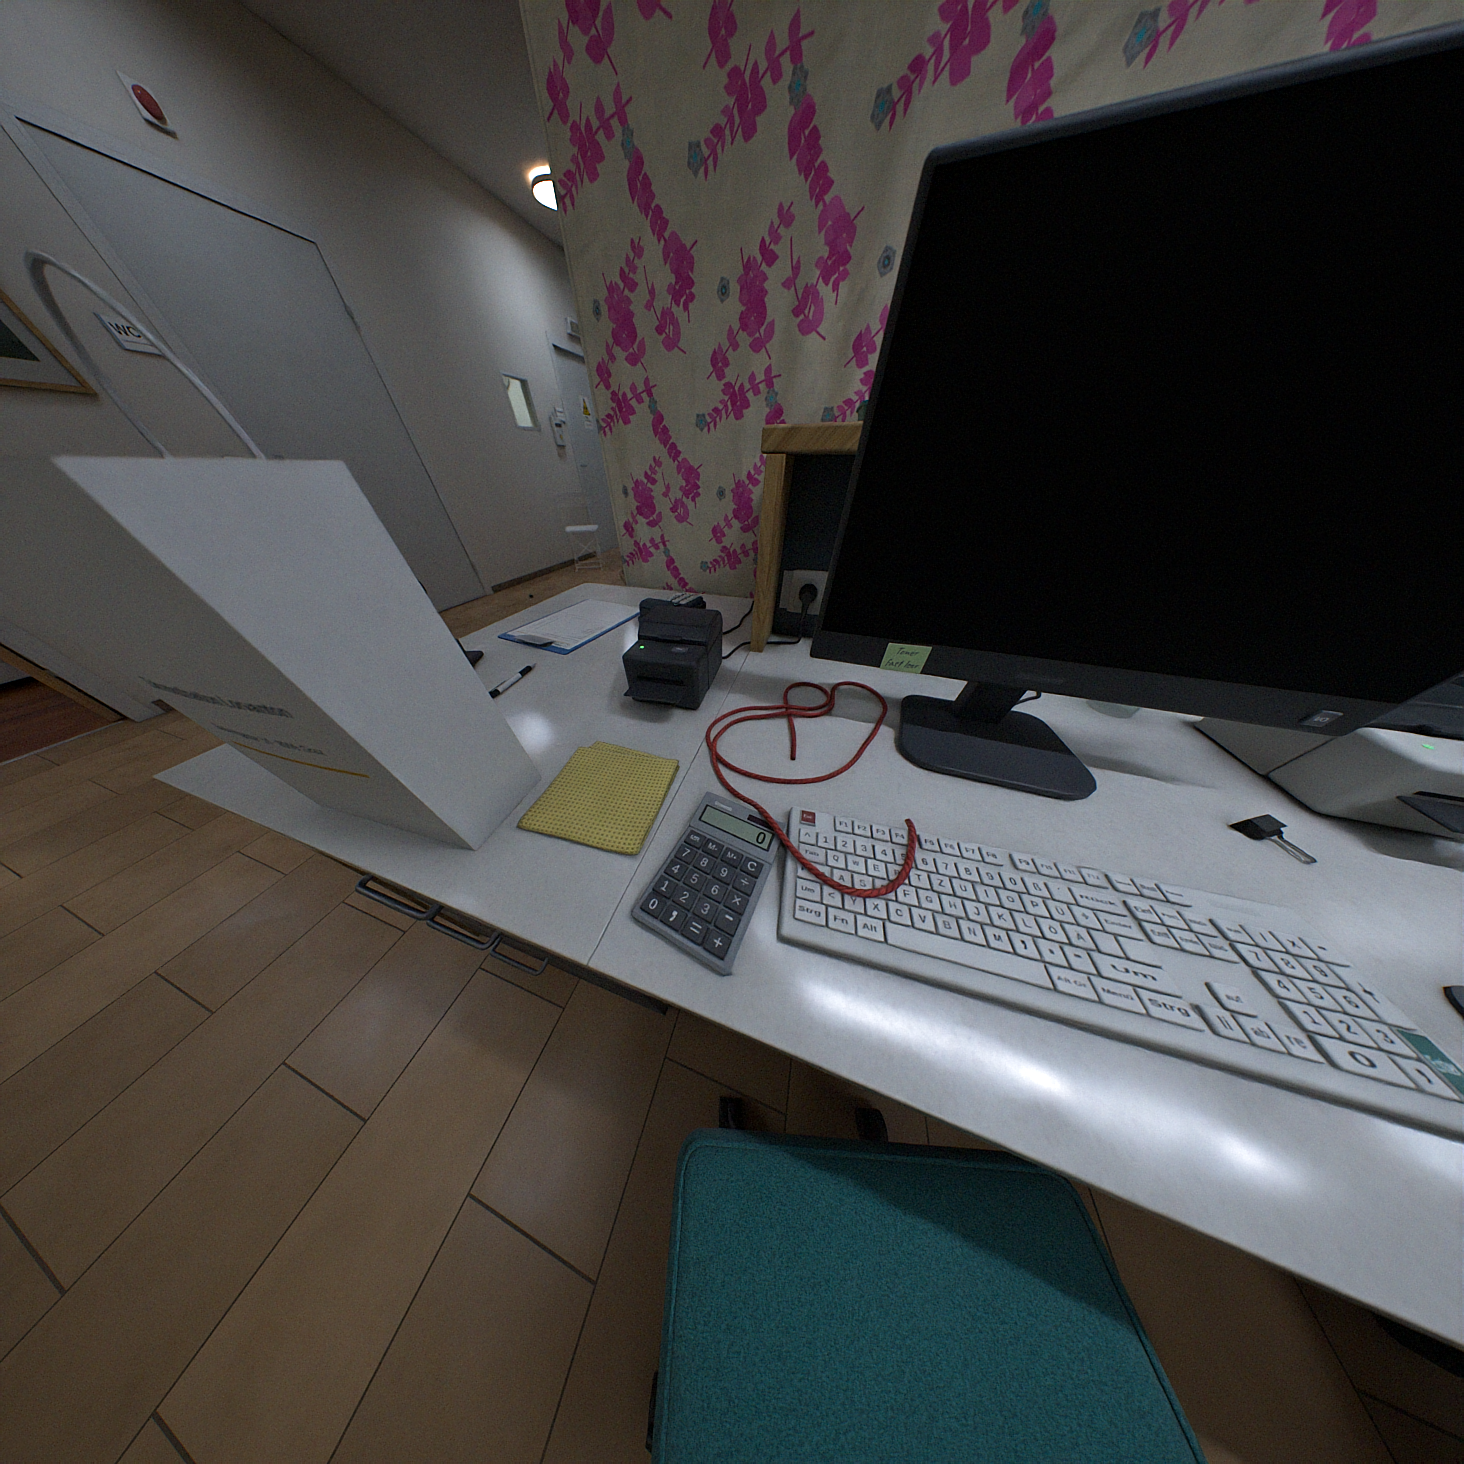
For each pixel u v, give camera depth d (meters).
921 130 0.458
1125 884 0.276
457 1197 0.593
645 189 0.570
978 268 0.212
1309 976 0.226
